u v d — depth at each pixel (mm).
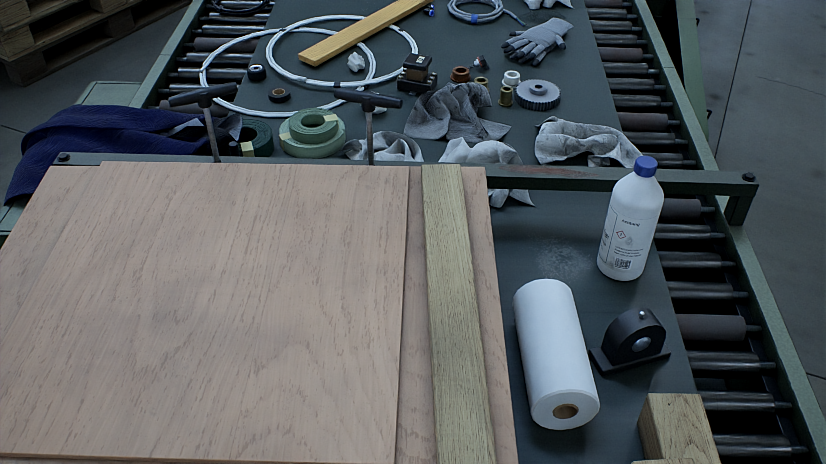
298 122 1670
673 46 2792
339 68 1958
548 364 1118
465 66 1970
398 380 993
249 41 2079
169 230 1211
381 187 1298
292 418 947
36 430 929
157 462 908
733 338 1319
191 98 1330
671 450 1029
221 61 2018
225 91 1352
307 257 1166
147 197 1273
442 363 990
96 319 1067
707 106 3340
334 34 2043
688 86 2536
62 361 1010
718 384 1480
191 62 2022
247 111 1792
